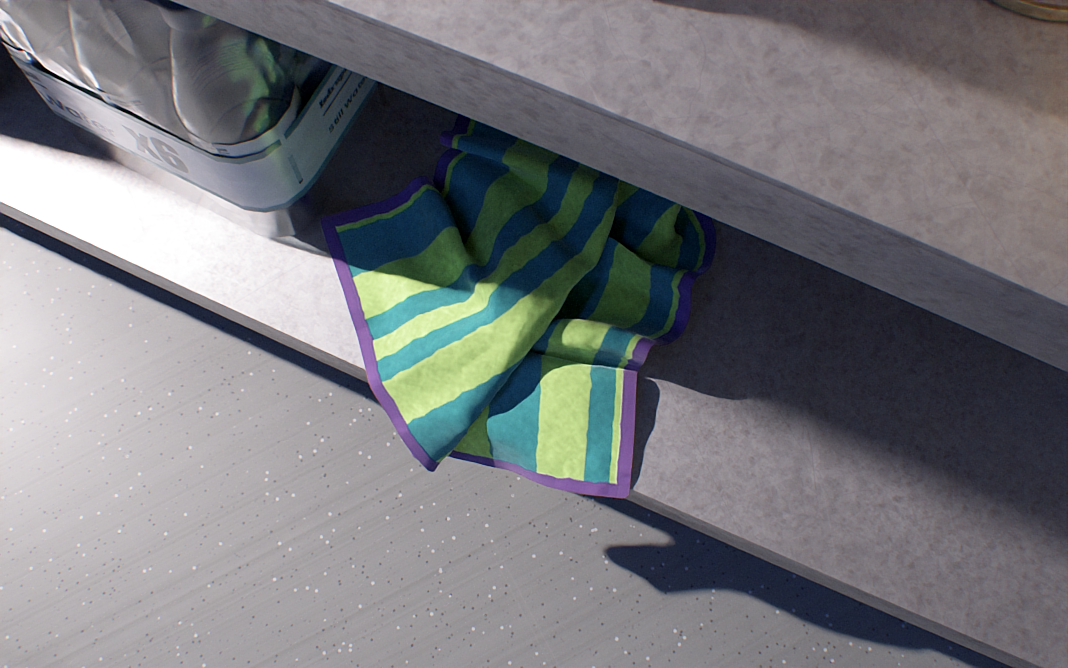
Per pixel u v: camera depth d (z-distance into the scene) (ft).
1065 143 0.912
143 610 2.551
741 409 2.231
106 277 2.793
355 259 2.311
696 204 0.997
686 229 2.336
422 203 2.293
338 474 2.651
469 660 2.528
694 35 0.937
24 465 2.648
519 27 0.938
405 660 2.526
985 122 0.916
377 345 2.253
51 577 2.570
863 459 2.202
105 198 2.357
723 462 2.199
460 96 1.004
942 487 2.186
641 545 2.608
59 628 2.535
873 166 0.903
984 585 2.129
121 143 2.193
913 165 0.904
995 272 0.877
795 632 2.550
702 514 2.169
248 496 2.633
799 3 0.948
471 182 2.321
